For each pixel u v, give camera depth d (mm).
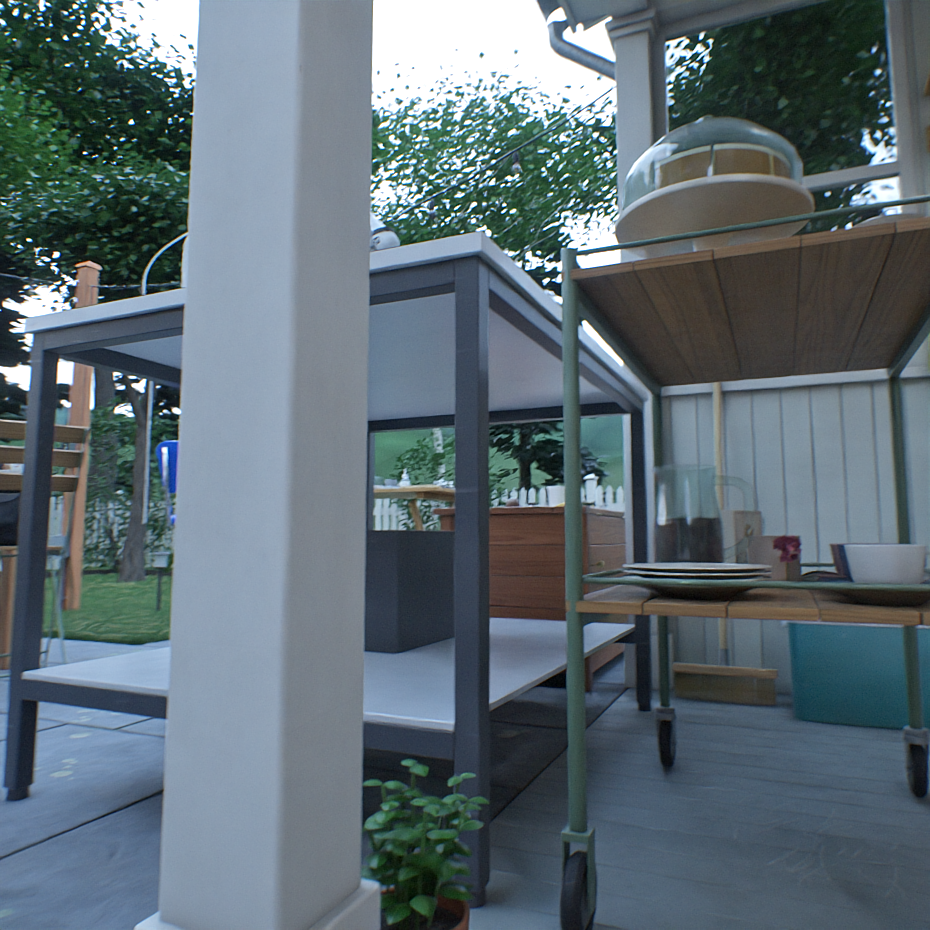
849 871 1036
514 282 1135
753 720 1901
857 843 1132
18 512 2349
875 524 2151
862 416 2193
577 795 862
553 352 1416
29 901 949
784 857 1083
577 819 860
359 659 651
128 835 1164
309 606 586
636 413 2088
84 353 1479
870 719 1830
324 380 619
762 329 1149
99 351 1512
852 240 806
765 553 1154
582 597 892
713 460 2353
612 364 1714
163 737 1753
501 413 2264
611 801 1316
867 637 1847
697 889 984
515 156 2918
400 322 1345
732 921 901
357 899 615
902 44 2258
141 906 938
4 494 2360
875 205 802
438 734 975
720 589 876
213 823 566
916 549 817
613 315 1078
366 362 684
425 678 1273
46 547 1386
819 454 2230
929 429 2120
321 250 623
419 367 1699
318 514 603
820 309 1049
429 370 1729
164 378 1666
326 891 590
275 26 622
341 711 621
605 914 919
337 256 646
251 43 631
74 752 1615
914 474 2124
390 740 1004
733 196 934
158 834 1169
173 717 592
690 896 965
